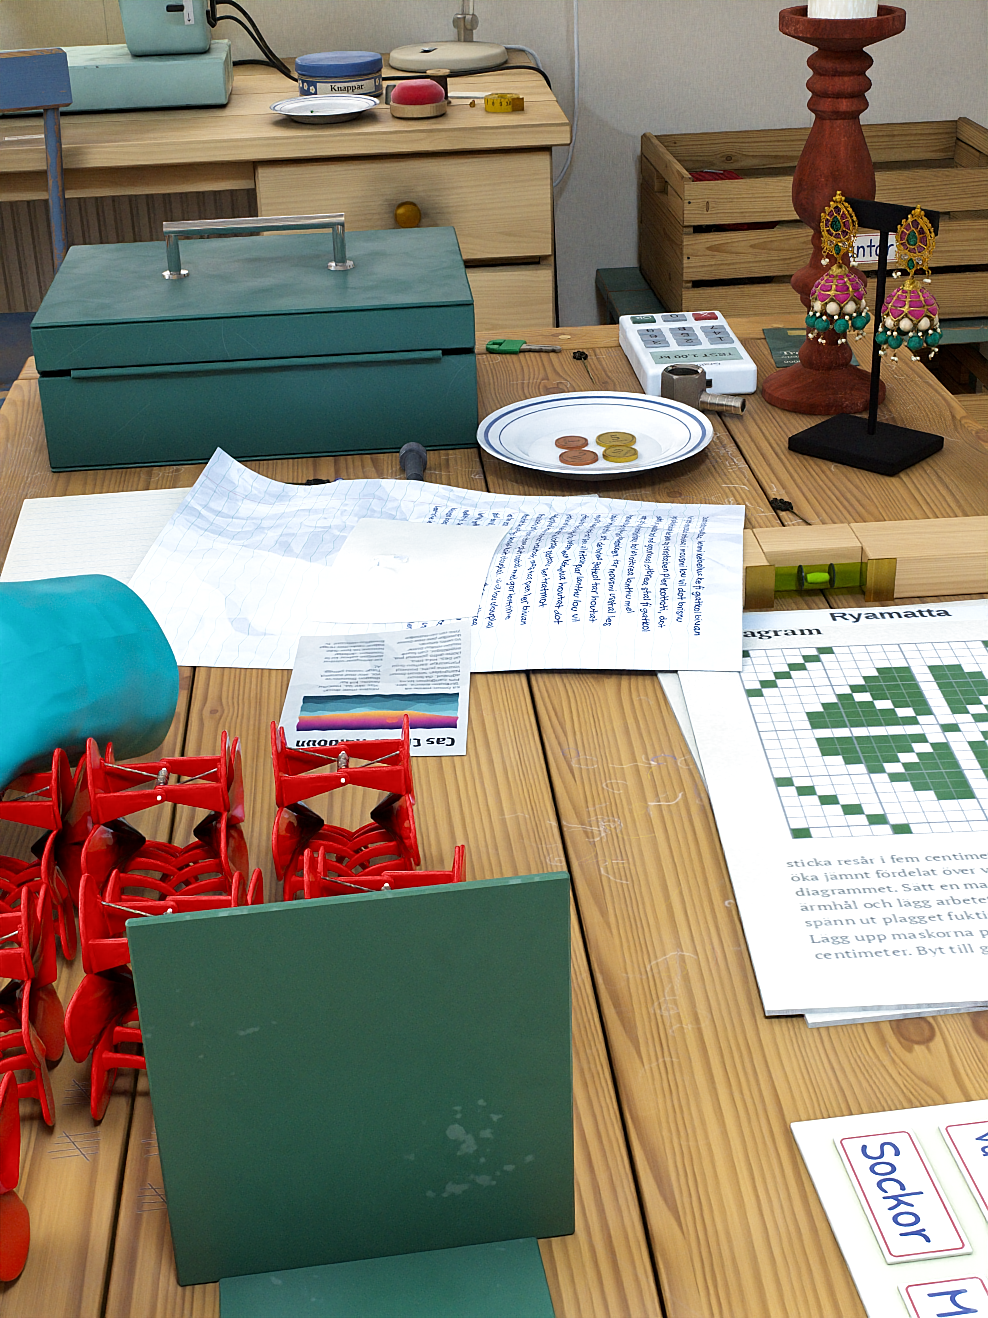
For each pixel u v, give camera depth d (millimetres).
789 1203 519
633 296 2737
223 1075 469
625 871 674
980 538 882
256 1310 487
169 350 1037
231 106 2361
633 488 1014
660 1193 525
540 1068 483
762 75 2799
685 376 1105
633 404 1099
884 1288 487
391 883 569
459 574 884
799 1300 487
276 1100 475
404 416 1066
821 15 1029
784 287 2520
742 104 2816
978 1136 535
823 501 989
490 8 2724
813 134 1068
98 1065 551
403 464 1042
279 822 615
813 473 1026
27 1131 557
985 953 615
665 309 2671
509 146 2196
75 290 1085
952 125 2776
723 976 615
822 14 1029
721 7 2750
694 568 861
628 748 755
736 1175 530
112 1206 527
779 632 837
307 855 554
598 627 831
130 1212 524
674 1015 597
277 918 450
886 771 723
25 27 2684
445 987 467
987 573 872
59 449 1058
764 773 725
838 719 762
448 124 2202
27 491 1040
